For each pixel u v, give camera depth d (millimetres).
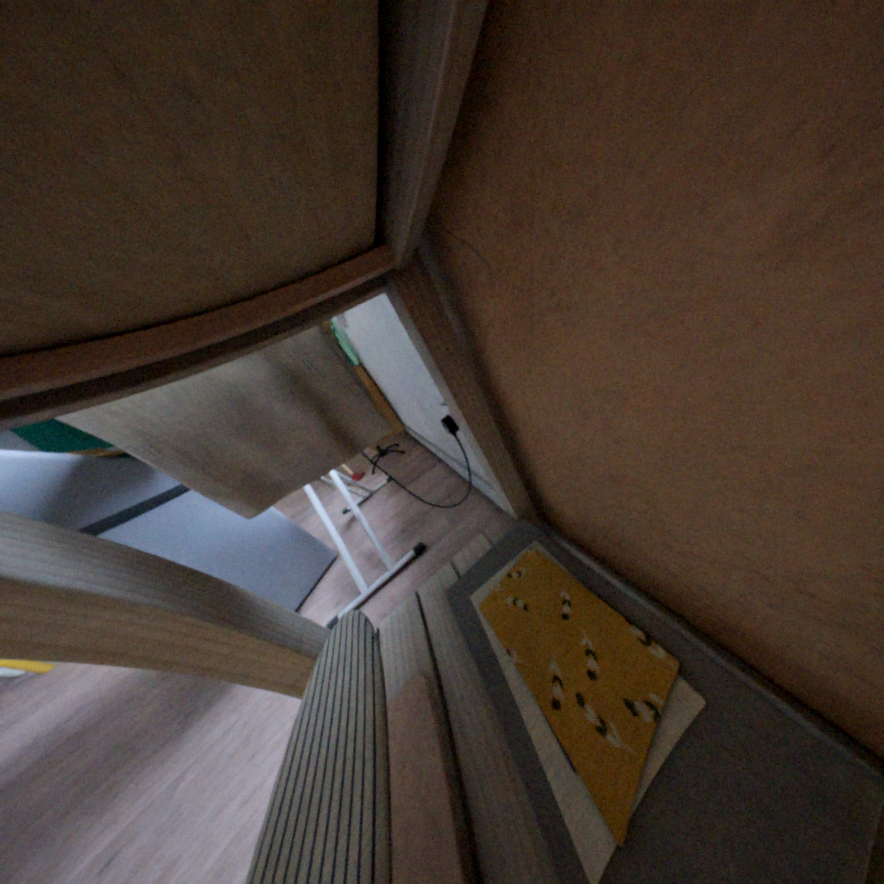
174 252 142
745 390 133
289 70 106
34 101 93
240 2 92
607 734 219
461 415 335
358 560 963
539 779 222
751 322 119
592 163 130
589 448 252
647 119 113
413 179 155
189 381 273
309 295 212
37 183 107
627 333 156
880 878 178
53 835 733
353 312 877
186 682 905
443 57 110
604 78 118
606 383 188
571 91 127
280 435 317
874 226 95
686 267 123
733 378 133
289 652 316
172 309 178
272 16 96
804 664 231
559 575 326
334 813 193
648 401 171
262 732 614
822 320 108
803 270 105
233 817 528
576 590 303
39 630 223
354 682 250
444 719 285
